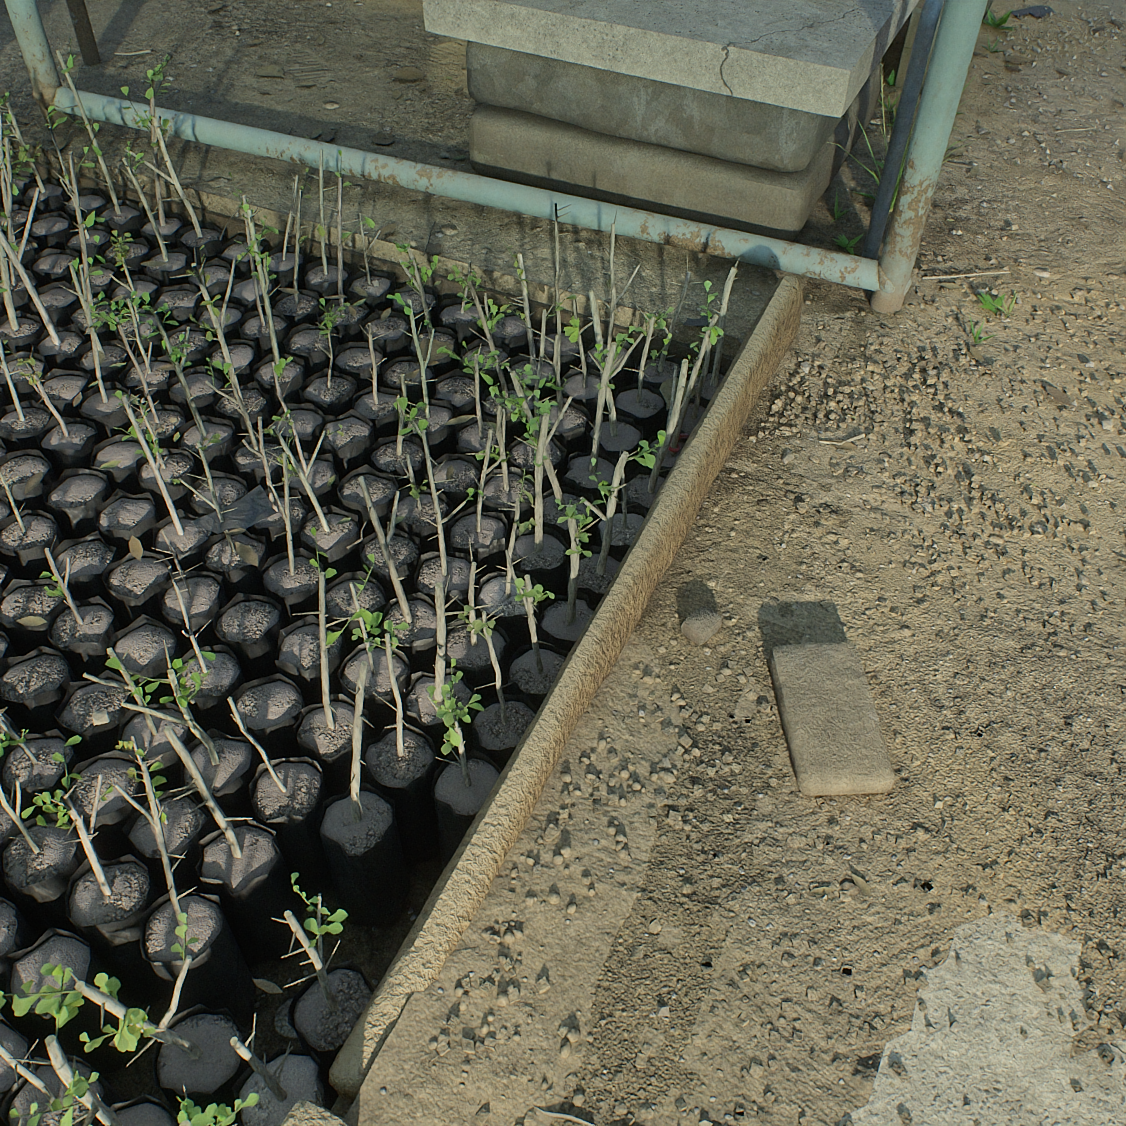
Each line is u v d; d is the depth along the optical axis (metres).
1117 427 1.629
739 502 1.490
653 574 1.339
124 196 2.144
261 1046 1.229
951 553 1.435
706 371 1.652
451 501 1.597
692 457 1.409
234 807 1.271
